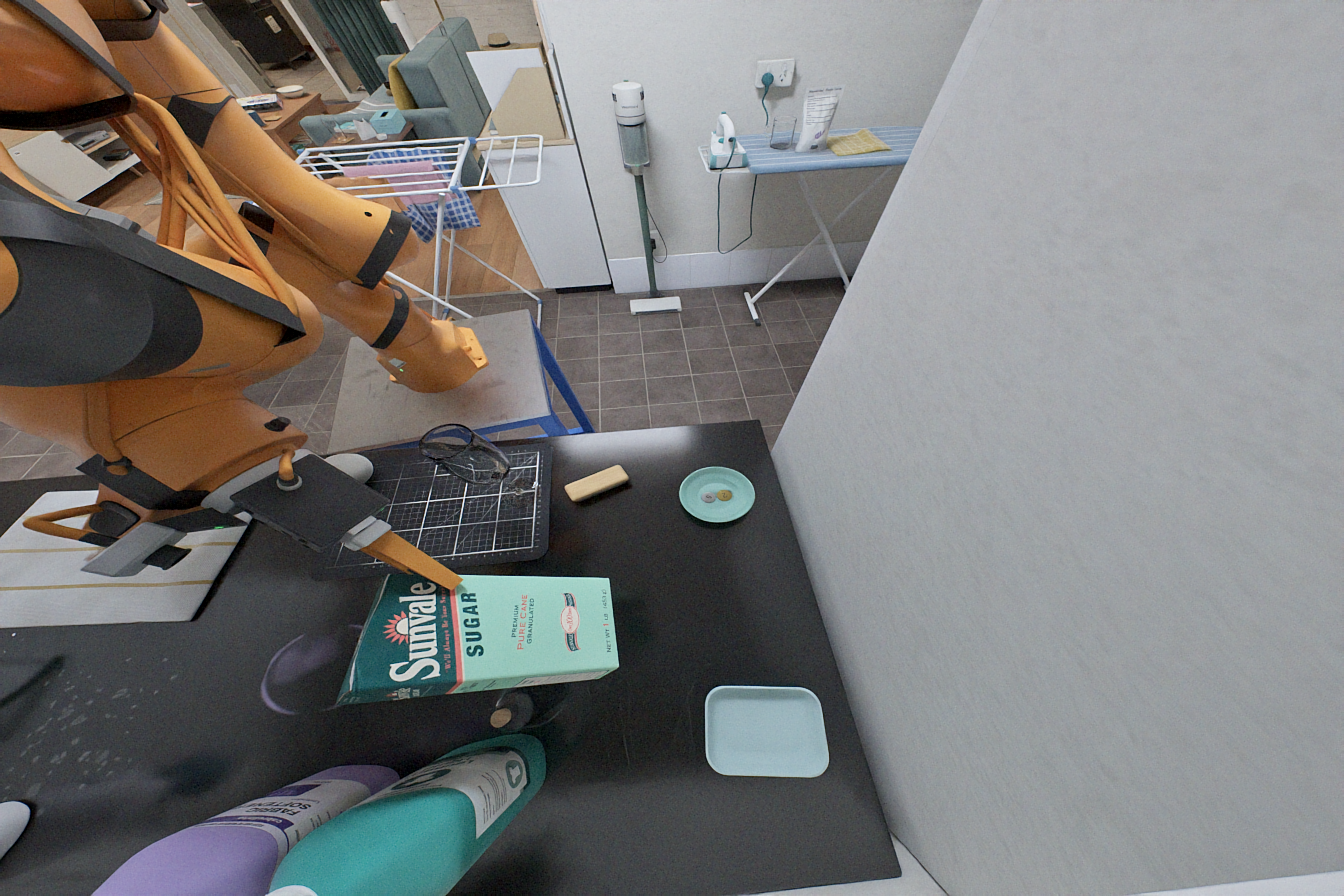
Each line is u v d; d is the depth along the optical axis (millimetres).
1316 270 106
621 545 557
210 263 238
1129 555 161
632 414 1756
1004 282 200
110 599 528
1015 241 191
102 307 177
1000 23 183
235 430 270
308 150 1451
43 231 166
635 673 466
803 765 407
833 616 519
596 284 2232
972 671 266
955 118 216
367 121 2557
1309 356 110
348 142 2362
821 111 1281
